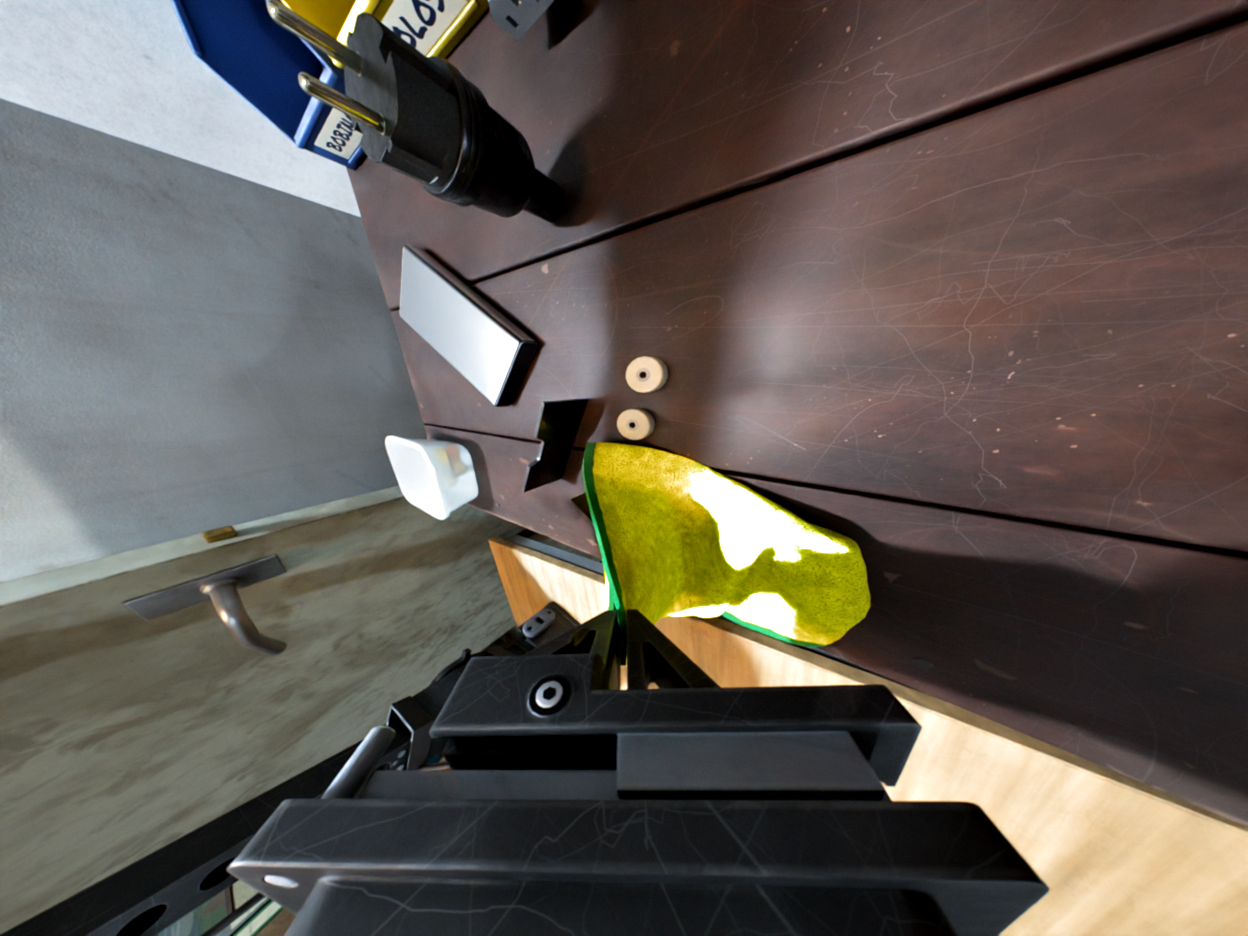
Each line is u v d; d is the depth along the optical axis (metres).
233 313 0.439
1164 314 0.072
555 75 0.130
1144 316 0.074
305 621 0.413
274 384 0.487
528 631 0.396
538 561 0.437
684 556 0.176
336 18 0.155
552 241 0.161
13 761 0.271
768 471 0.140
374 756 0.056
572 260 0.158
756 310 0.119
